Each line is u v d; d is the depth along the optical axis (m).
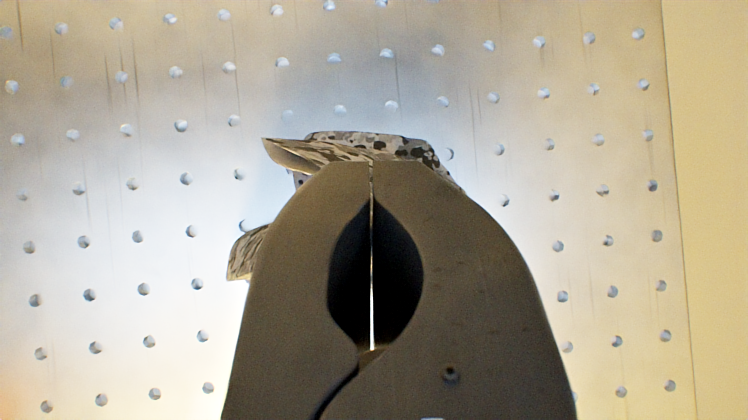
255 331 0.105
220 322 0.523
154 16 0.516
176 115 0.518
